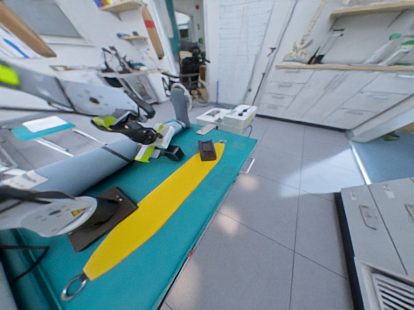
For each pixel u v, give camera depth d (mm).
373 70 1023
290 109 1632
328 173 1054
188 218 268
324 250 637
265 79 1738
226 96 2279
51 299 186
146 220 264
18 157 1240
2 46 1530
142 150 282
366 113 1298
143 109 231
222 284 543
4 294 172
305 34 1141
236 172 379
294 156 1235
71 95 134
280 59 1474
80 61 2133
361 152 1280
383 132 1226
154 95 2417
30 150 1333
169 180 349
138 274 199
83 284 189
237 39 1488
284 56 1337
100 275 199
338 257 614
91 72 2096
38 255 220
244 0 1204
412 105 1015
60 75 1955
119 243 232
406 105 1063
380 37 1049
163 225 257
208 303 502
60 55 1930
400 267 420
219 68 1889
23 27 150
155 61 2328
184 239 237
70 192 267
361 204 648
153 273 200
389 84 1050
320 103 1411
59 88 127
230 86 2067
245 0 1201
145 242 234
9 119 1851
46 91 121
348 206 706
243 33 1416
